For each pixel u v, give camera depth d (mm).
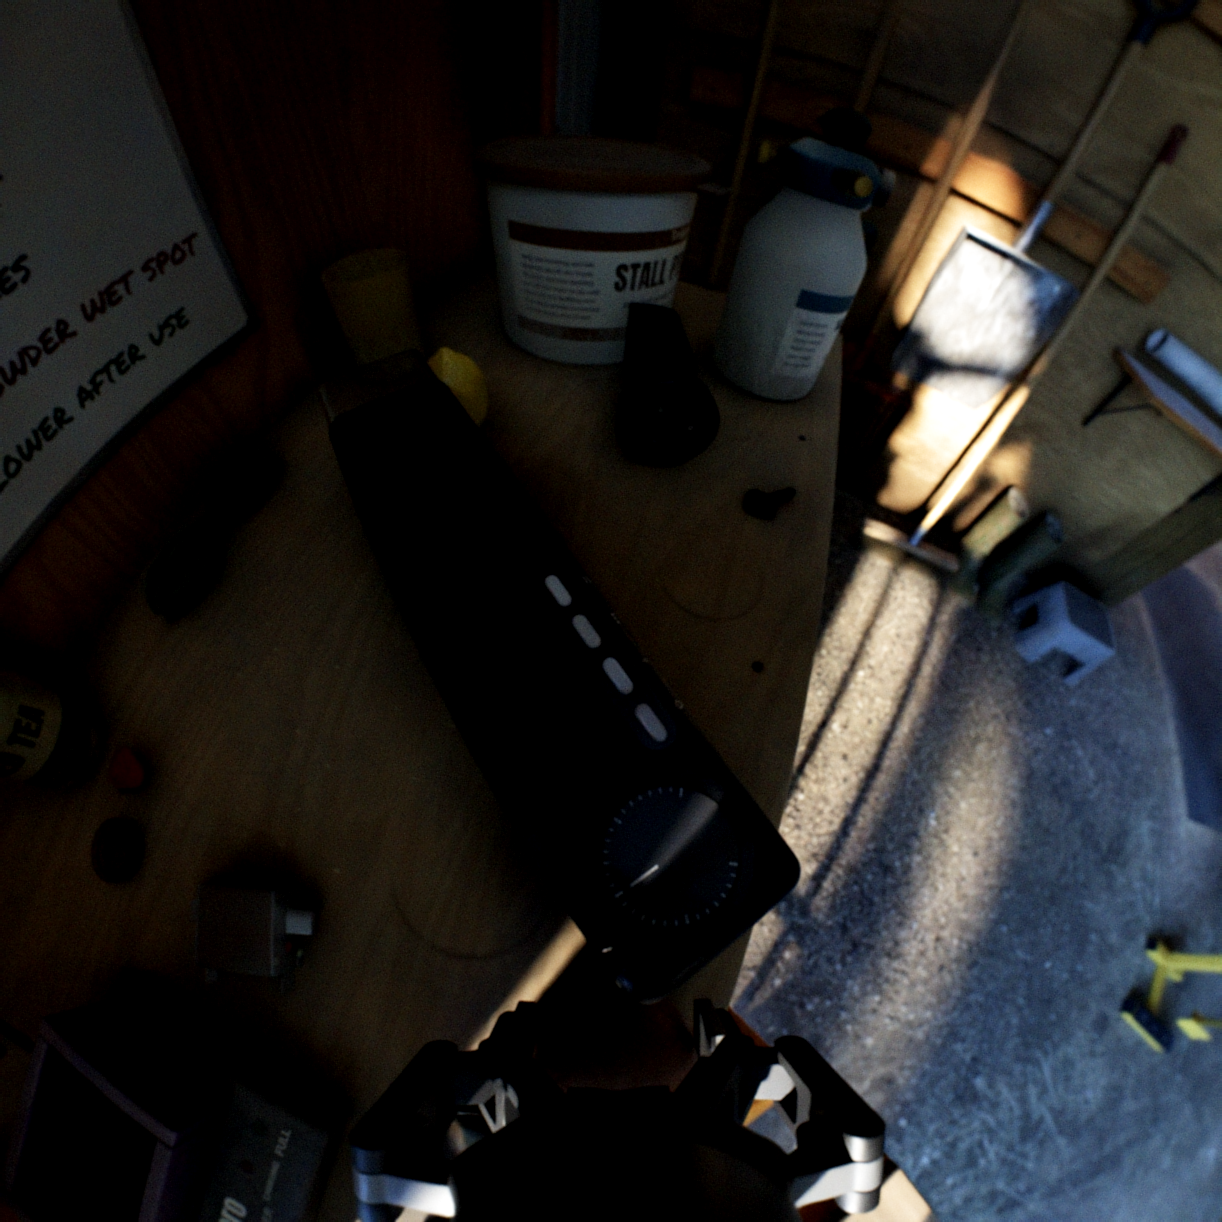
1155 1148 520
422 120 325
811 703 1208
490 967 196
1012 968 870
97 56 83
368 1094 154
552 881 138
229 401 305
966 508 1440
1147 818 1089
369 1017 174
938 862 1015
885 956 896
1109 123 428
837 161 243
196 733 228
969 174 641
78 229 133
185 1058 121
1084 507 1190
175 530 297
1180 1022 616
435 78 303
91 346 176
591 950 206
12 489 158
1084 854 1029
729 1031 136
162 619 260
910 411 1250
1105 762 1189
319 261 322
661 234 326
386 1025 174
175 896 182
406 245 410
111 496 233
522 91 356
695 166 296
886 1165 194
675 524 342
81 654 237
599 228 304
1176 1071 640
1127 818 1090
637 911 129
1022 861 1019
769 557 336
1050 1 310
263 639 264
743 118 758
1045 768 1166
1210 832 1062
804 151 250
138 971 156
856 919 941
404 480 206
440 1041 115
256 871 199
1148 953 850
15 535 167
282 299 308
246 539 299
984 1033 788
